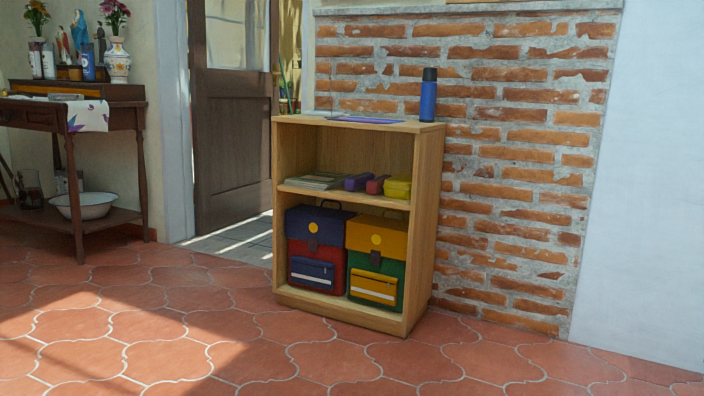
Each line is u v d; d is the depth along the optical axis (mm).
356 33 2008
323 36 2077
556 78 1711
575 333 1864
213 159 2966
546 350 1806
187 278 2319
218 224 3074
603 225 1743
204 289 2206
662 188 1639
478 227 1943
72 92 2493
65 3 2758
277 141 1907
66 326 1833
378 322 1888
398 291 1862
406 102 1973
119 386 1493
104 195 2766
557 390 1565
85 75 2472
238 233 3038
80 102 2255
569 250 1808
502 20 1750
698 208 1605
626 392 1570
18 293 2088
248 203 3346
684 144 1586
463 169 1924
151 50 2540
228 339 1789
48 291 2120
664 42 1555
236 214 3236
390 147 2038
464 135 1894
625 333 1783
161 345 1730
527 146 1800
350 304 1939
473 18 1795
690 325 1684
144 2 2495
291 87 8281
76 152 2982
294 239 2034
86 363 1604
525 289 1909
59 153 3001
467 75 1843
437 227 2022
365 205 2146
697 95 1545
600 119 1676
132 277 2304
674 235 1651
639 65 1597
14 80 2683
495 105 1821
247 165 3299
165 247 2729
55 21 2827
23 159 3244
